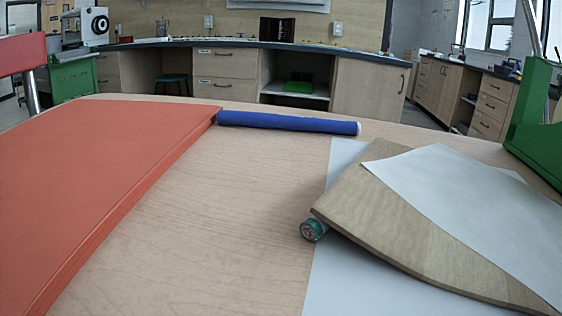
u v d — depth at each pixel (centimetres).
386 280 8.9
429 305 7.5
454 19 306.4
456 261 9.0
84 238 8.3
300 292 8.5
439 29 365.6
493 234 10.2
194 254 9.8
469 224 11.3
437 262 9.1
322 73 207.1
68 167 12.9
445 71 255.9
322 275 9.3
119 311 6.7
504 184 15.1
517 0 152.6
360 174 14.5
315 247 10.7
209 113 23.7
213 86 163.0
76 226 8.8
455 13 300.6
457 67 226.1
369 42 188.7
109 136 17.6
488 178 15.9
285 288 8.7
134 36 223.5
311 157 18.8
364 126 26.3
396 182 14.8
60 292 6.4
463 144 24.1
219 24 205.7
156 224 11.1
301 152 19.5
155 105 25.6
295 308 7.9
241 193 14.1
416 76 357.3
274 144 20.5
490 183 15.2
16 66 21.7
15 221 7.8
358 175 14.3
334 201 11.6
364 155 18.1
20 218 8.1
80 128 18.8
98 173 12.8
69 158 13.9
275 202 13.6
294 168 17.1
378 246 9.7
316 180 15.9
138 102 26.5
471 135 195.7
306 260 10.0
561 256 7.3
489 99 167.5
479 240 10.0
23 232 7.4
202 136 21.0
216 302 7.8
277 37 173.9
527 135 19.8
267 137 21.7
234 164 17.1
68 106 25.0
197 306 7.6
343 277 9.1
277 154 18.9
